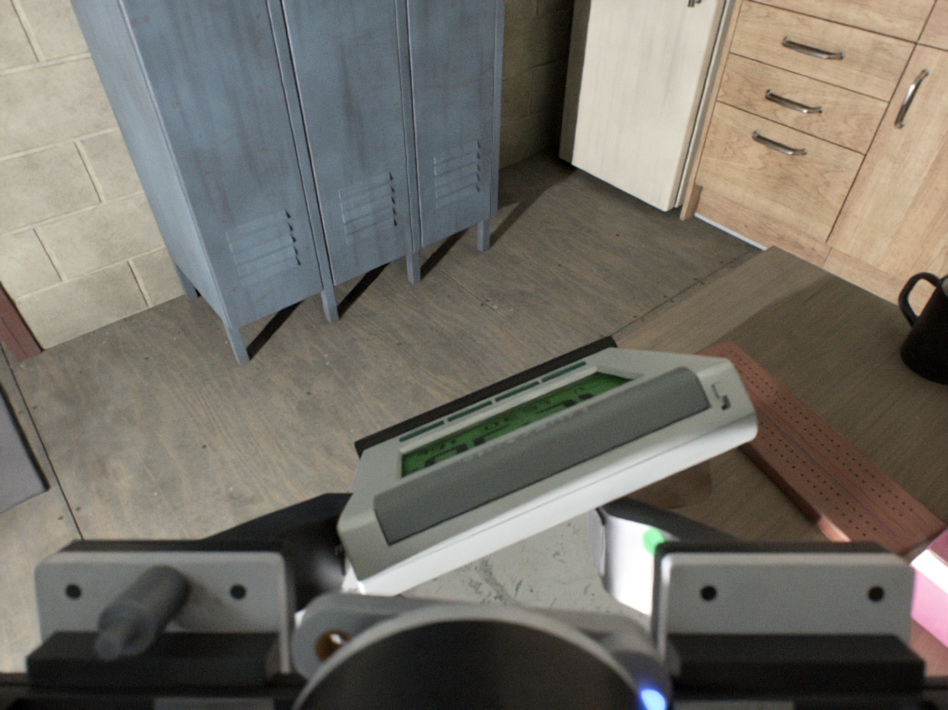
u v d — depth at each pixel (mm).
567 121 2479
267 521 161
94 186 1700
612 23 2128
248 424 1650
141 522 1443
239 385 1750
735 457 629
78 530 1430
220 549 117
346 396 1719
